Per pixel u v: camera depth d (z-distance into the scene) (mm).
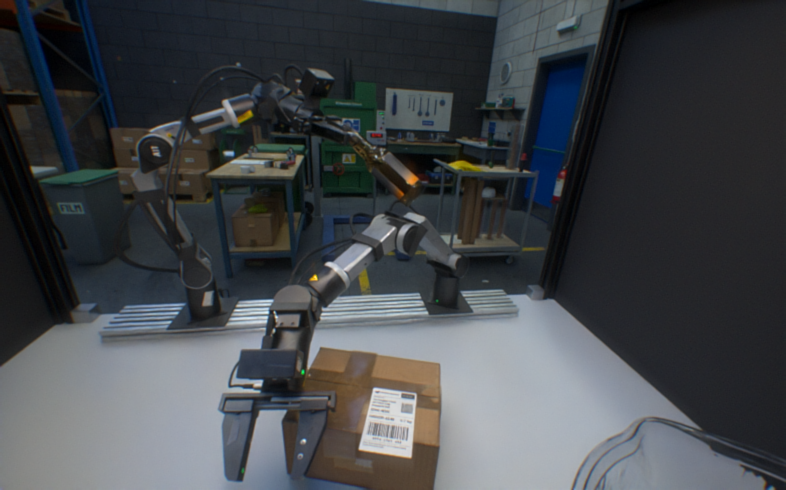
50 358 702
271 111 716
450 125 5932
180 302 2288
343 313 865
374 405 491
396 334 842
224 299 886
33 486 472
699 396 627
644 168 734
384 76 5414
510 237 3927
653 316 717
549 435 594
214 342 777
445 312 884
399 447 431
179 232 717
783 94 503
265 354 380
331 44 5098
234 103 685
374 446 431
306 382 526
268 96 694
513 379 718
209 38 4773
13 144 672
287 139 5489
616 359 798
